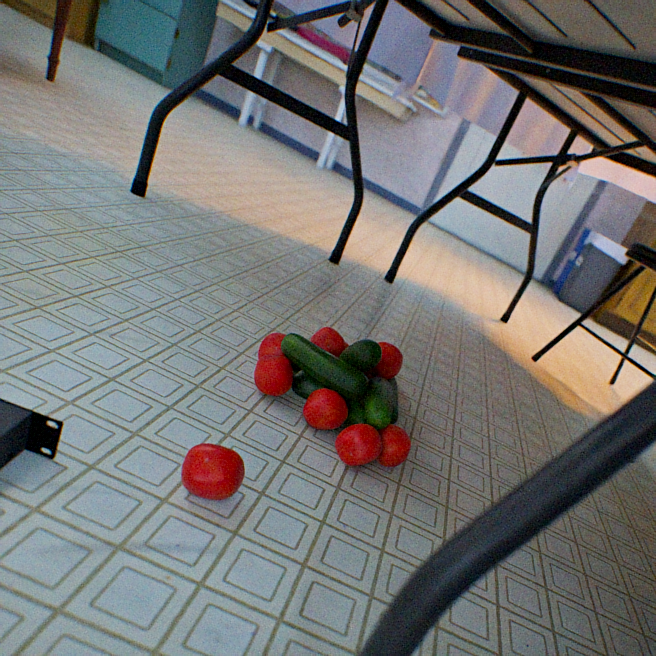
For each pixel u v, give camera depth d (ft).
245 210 5.670
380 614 1.858
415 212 12.721
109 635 1.376
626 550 3.148
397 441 2.588
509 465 3.382
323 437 2.643
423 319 5.330
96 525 1.630
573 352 7.554
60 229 3.225
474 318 6.435
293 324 3.671
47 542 1.510
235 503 1.982
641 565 3.076
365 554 2.078
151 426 2.122
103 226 3.564
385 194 12.633
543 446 3.937
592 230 12.528
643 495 4.051
